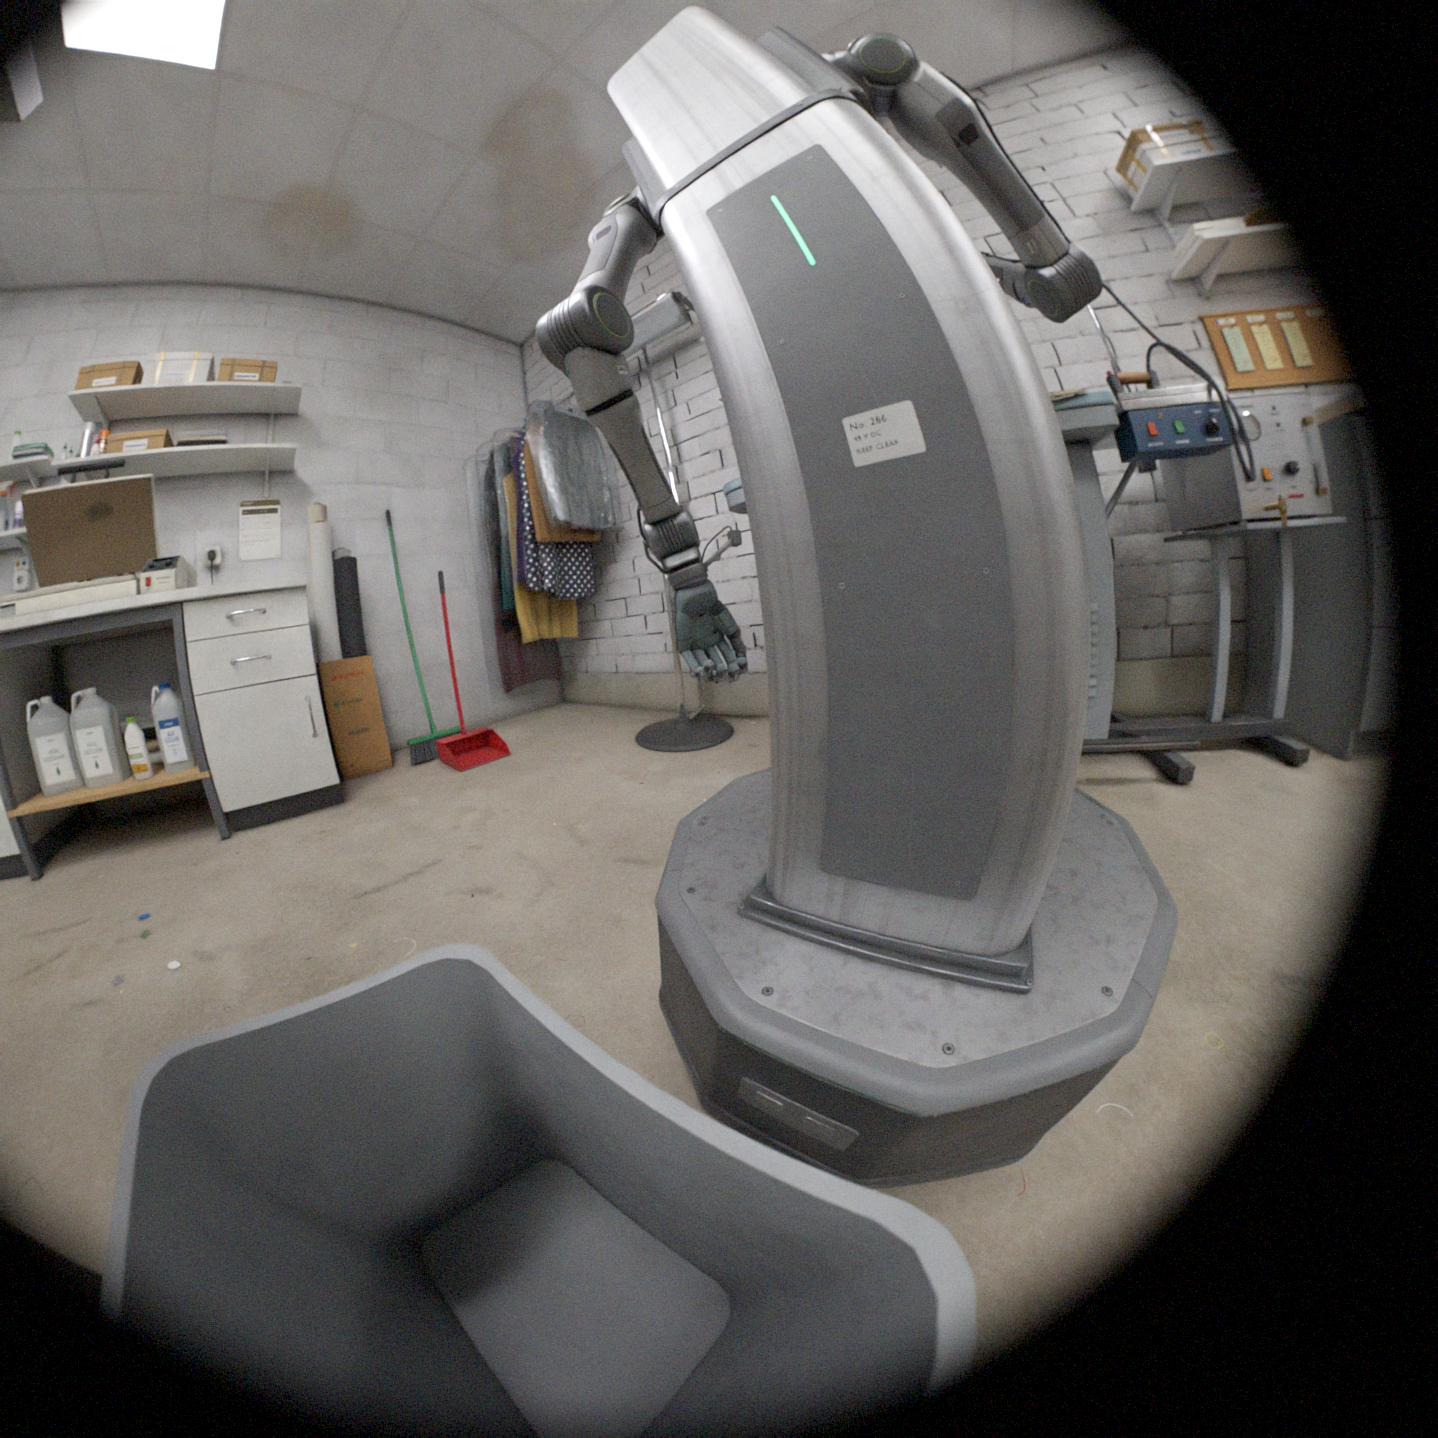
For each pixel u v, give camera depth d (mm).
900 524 166
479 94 529
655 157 211
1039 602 109
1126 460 260
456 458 2155
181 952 356
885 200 96
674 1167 73
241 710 940
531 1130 175
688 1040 246
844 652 205
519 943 546
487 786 1298
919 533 158
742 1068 163
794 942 224
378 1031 141
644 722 1872
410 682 1945
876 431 163
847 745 207
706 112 146
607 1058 110
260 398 1223
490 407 2324
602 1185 126
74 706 569
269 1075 88
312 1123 88
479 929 584
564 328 384
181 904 490
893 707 182
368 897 666
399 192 945
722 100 129
